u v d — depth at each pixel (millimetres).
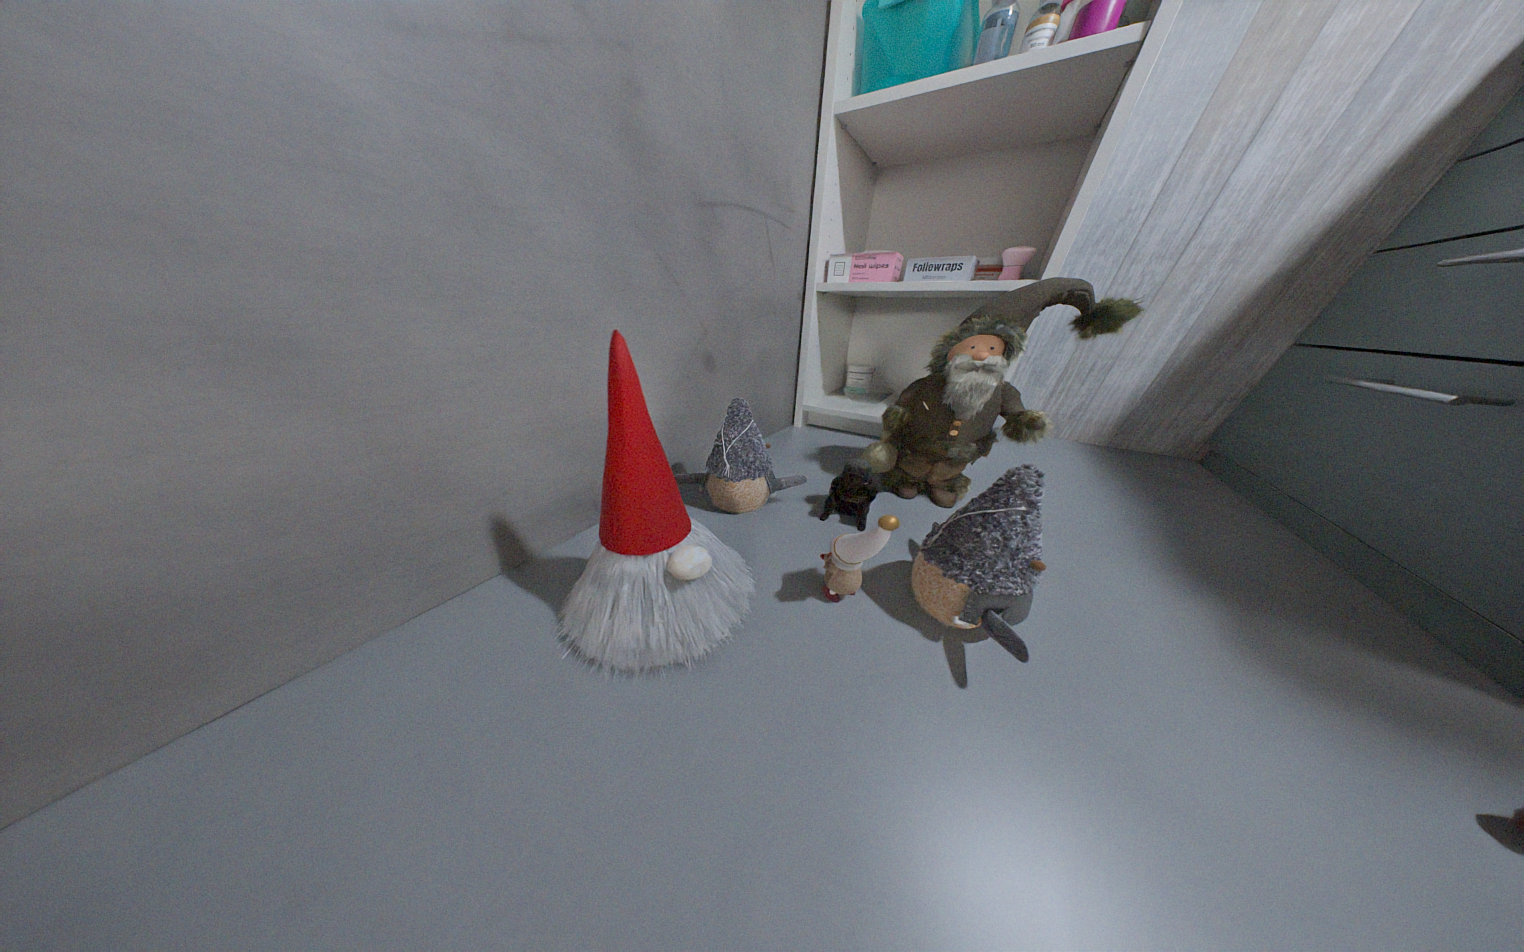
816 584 362
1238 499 563
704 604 283
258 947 151
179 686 214
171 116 159
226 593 217
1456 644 306
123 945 151
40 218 144
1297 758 228
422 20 207
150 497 185
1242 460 591
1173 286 622
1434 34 424
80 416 164
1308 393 522
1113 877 177
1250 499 558
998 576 266
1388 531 373
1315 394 511
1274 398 577
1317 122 486
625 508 241
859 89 575
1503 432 322
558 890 168
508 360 303
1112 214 617
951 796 205
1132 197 597
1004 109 510
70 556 173
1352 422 448
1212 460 669
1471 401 332
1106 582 376
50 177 143
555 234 301
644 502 242
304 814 190
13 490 157
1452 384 369
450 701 246
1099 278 663
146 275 166
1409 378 408
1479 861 186
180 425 186
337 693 249
